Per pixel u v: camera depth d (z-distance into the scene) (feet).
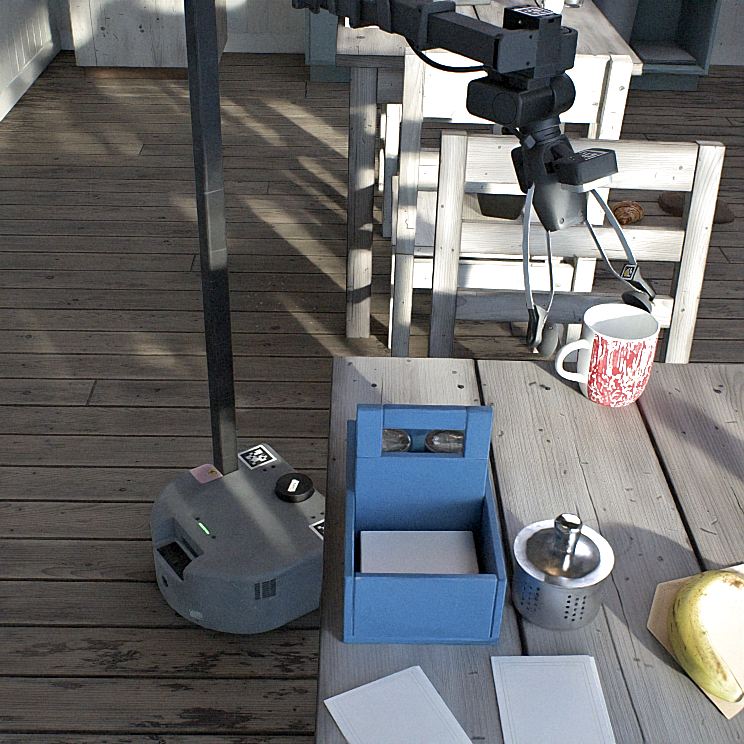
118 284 9.855
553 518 3.322
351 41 8.004
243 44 16.483
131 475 7.429
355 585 2.725
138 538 6.876
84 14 14.607
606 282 10.181
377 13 3.735
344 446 3.606
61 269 10.088
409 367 4.051
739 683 2.758
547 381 4.004
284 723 5.652
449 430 3.188
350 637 2.833
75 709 5.685
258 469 6.678
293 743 5.546
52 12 15.966
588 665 2.794
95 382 8.445
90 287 9.790
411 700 2.678
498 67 3.315
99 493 7.249
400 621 2.798
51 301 9.538
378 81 7.985
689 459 3.603
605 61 6.293
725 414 3.844
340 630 2.886
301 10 16.242
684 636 2.778
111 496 7.226
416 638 2.837
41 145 12.884
